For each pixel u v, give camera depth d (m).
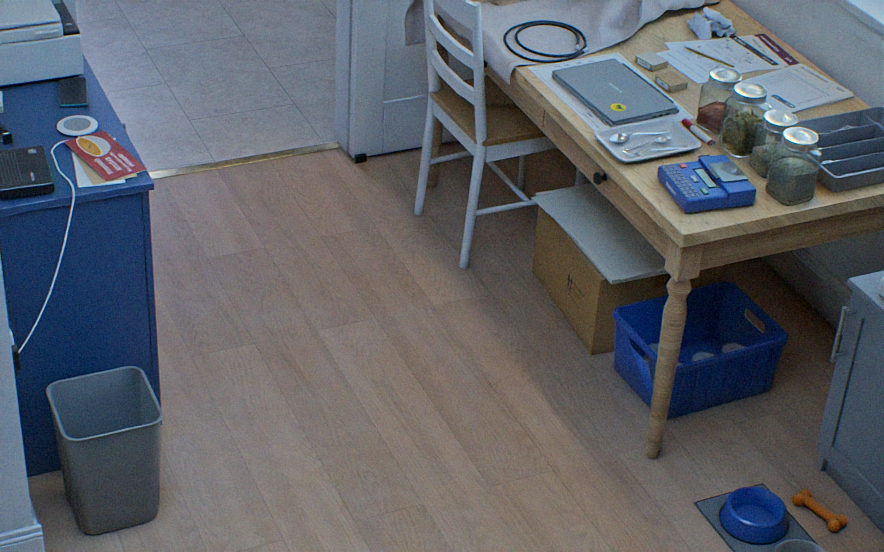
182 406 4.465
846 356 4.123
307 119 5.855
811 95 4.538
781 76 4.628
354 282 5.007
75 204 3.817
